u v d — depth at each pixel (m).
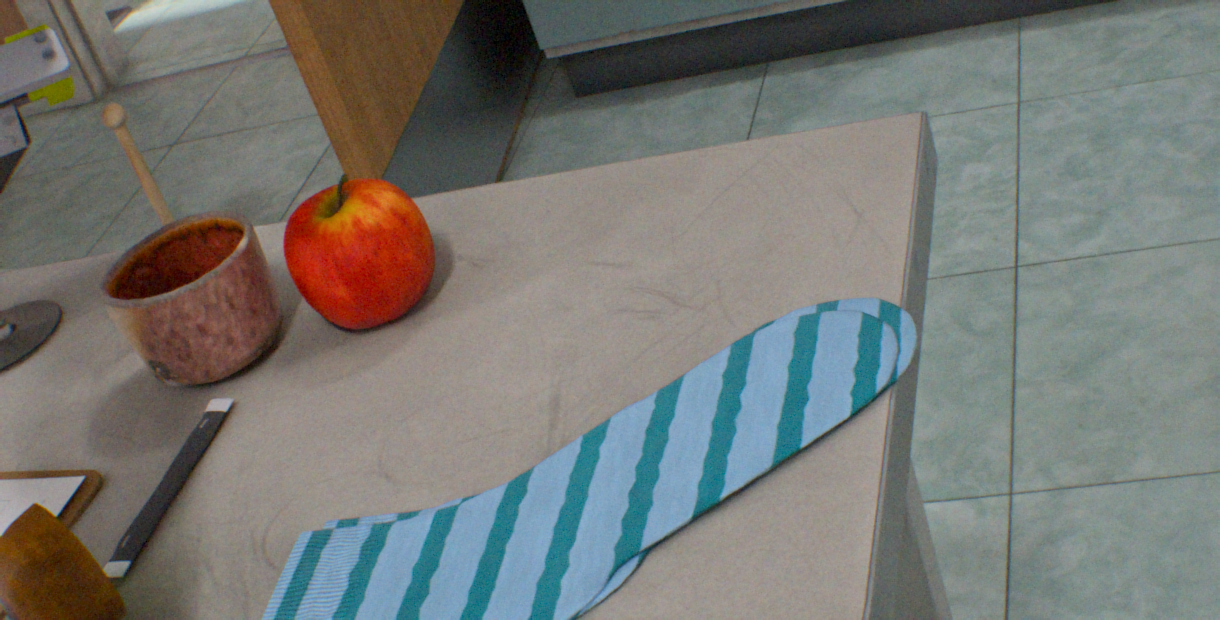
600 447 0.624
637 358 0.673
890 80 2.453
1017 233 2.029
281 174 2.866
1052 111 2.237
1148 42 2.309
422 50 2.342
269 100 3.173
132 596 0.646
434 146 2.318
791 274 0.688
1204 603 1.457
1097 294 1.876
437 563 0.598
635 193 0.787
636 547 0.571
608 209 0.782
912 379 0.639
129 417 0.764
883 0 2.522
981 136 2.241
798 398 0.611
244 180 2.896
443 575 0.591
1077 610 1.501
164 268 0.792
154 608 0.635
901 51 2.519
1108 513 1.589
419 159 2.254
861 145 0.758
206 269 0.799
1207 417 1.653
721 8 2.516
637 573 0.567
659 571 0.564
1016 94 2.305
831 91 2.482
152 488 0.707
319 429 0.704
